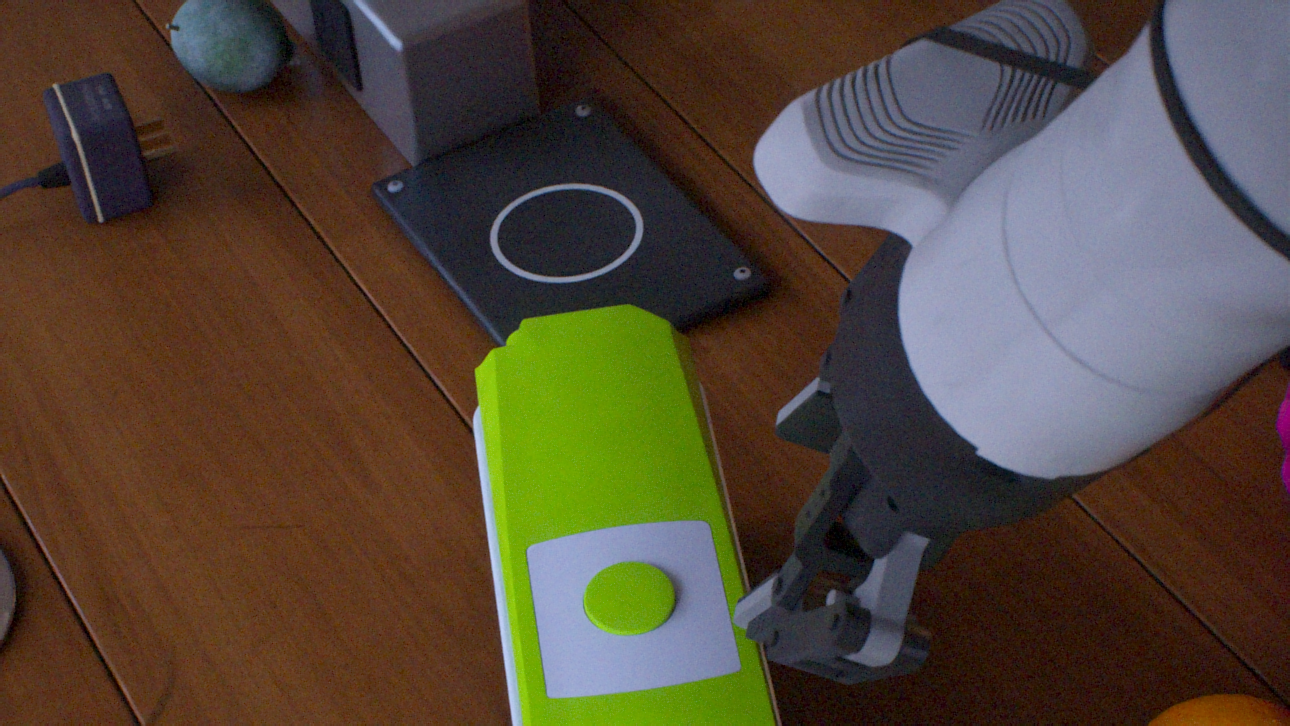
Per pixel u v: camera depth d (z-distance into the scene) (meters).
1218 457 1.023
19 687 1.002
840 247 1.139
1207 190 0.459
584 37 1.273
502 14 1.169
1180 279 0.489
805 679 0.963
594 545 0.852
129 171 1.190
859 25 1.256
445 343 1.121
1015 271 0.532
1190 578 0.979
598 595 0.832
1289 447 0.962
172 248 1.188
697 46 1.258
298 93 1.264
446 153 1.206
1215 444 1.029
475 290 1.130
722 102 1.224
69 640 1.017
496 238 1.154
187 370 1.125
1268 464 1.018
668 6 1.284
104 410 1.112
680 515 0.860
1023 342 0.539
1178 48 0.443
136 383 1.123
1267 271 0.465
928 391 0.575
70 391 1.123
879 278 0.605
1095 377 0.534
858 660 0.642
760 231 1.153
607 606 0.828
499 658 0.986
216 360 1.128
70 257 1.190
